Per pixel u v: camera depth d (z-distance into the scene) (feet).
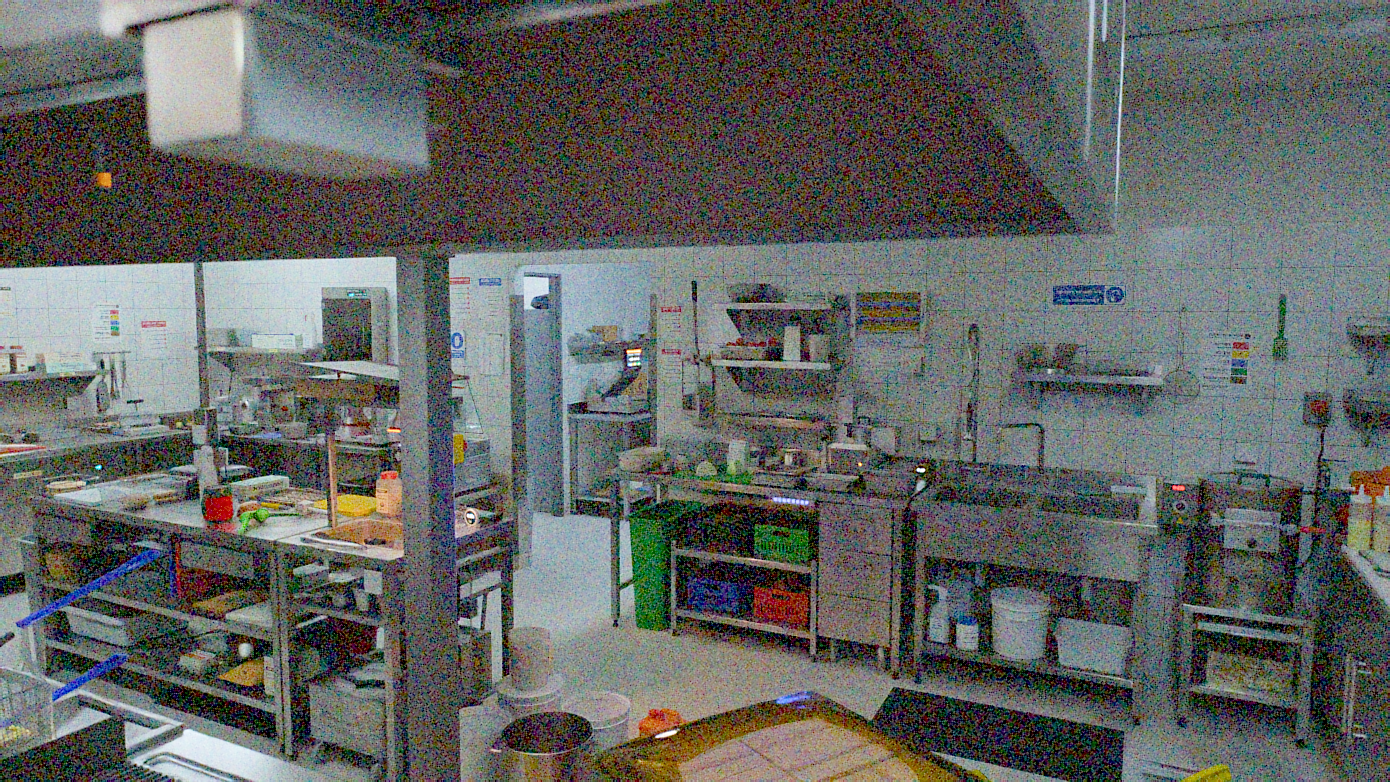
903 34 5.959
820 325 16.627
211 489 12.362
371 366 12.023
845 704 13.443
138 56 1.692
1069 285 14.648
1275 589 12.282
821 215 6.307
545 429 25.764
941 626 14.101
